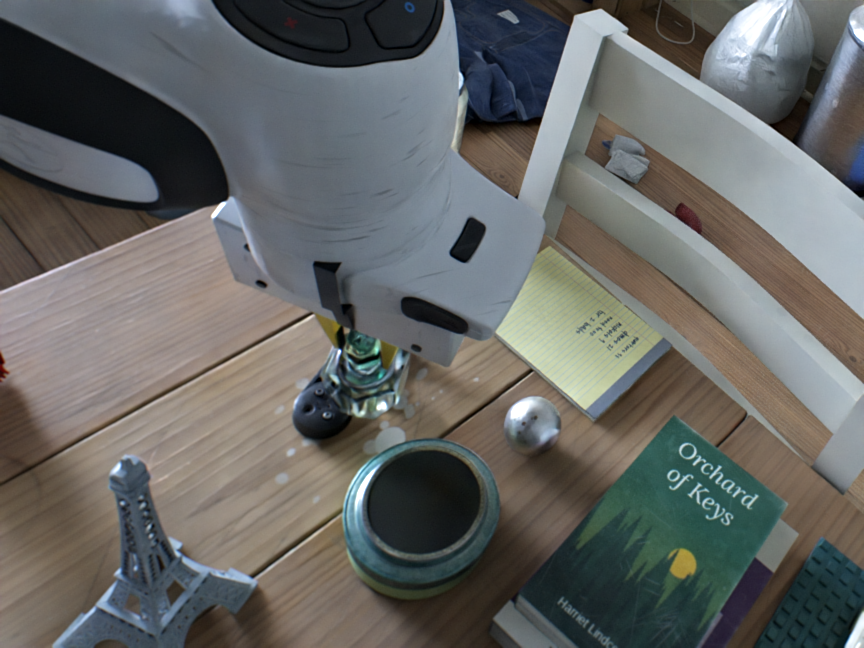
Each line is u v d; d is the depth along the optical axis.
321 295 0.380
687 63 2.473
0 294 0.648
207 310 0.685
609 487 0.670
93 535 0.550
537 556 0.616
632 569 0.584
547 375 0.721
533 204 0.857
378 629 0.555
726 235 1.994
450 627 0.568
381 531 0.561
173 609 0.499
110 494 0.570
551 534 0.631
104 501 0.566
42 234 1.514
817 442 1.645
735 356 1.742
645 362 0.758
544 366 0.727
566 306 0.779
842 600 0.651
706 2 2.612
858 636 0.576
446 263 0.390
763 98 2.246
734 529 0.626
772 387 1.711
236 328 0.681
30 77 0.276
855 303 0.692
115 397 0.616
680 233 0.786
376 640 0.550
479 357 0.723
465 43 2.176
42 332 0.636
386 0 0.282
